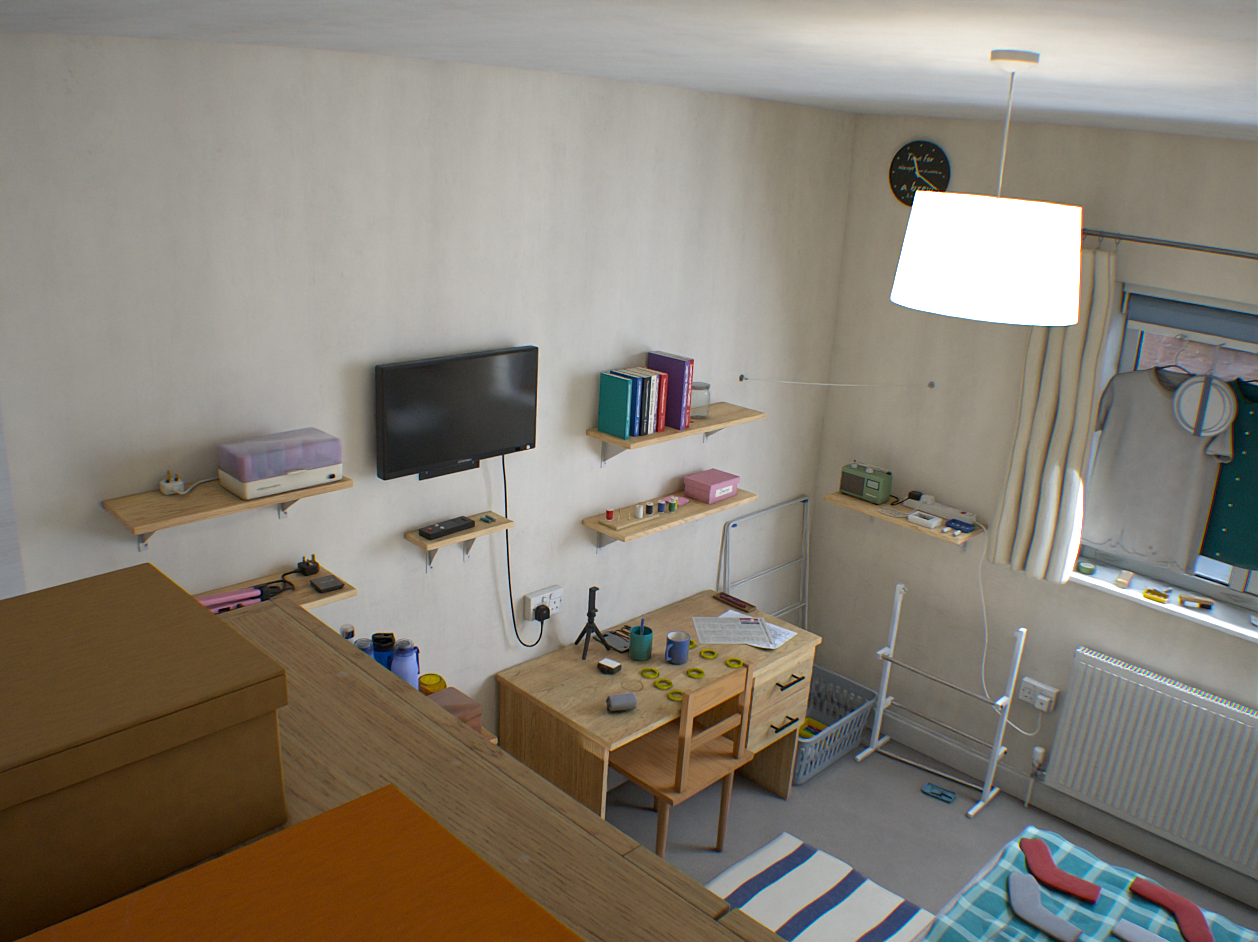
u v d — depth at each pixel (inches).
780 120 143.55
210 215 89.59
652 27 68.00
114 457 89.19
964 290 64.88
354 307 103.09
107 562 91.19
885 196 155.77
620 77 115.45
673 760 134.32
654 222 130.87
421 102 101.91
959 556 158.60
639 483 142.55
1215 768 131.25
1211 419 125.66
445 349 112.77
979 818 152.28
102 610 25.47
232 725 22.84
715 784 158.87
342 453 106.79
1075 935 96.43
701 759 134.85
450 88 103.86
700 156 133.68
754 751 142.37
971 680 160.95
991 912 100.74
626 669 134.19
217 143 88.12
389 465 107.97
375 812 18.47
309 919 15.68
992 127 140.84
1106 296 127.92
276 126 91.66
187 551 96.85
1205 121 98.59
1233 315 126.12
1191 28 46.38
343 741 28.41
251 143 90.41
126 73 80.60
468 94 105.64
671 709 125.02
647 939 21.70
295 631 34.59
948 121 145.54
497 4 60.17
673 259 135.31
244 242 92.69
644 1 56.34
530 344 121.47
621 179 124.70
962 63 74.39
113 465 89.31
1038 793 154.80
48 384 83.21
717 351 147.15
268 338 97.16
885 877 138.61
